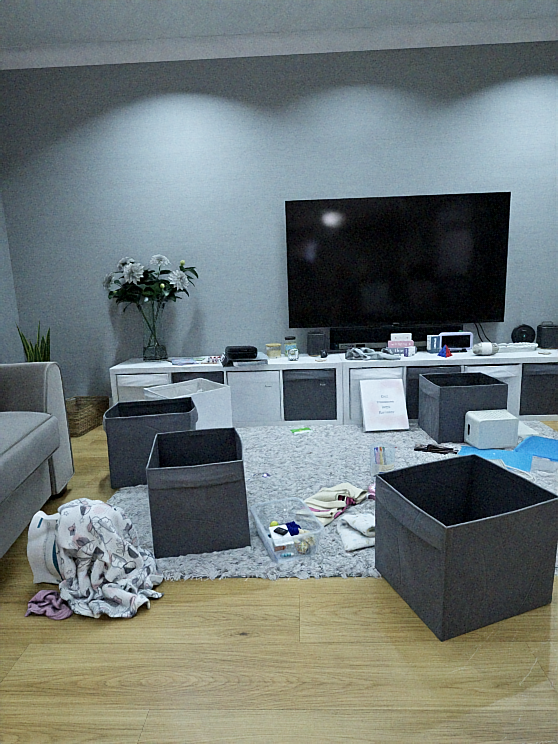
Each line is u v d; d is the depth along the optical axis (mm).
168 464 1909
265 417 2989
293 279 3156
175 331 3320
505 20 2811
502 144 3020
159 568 1532
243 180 3114
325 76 2980
